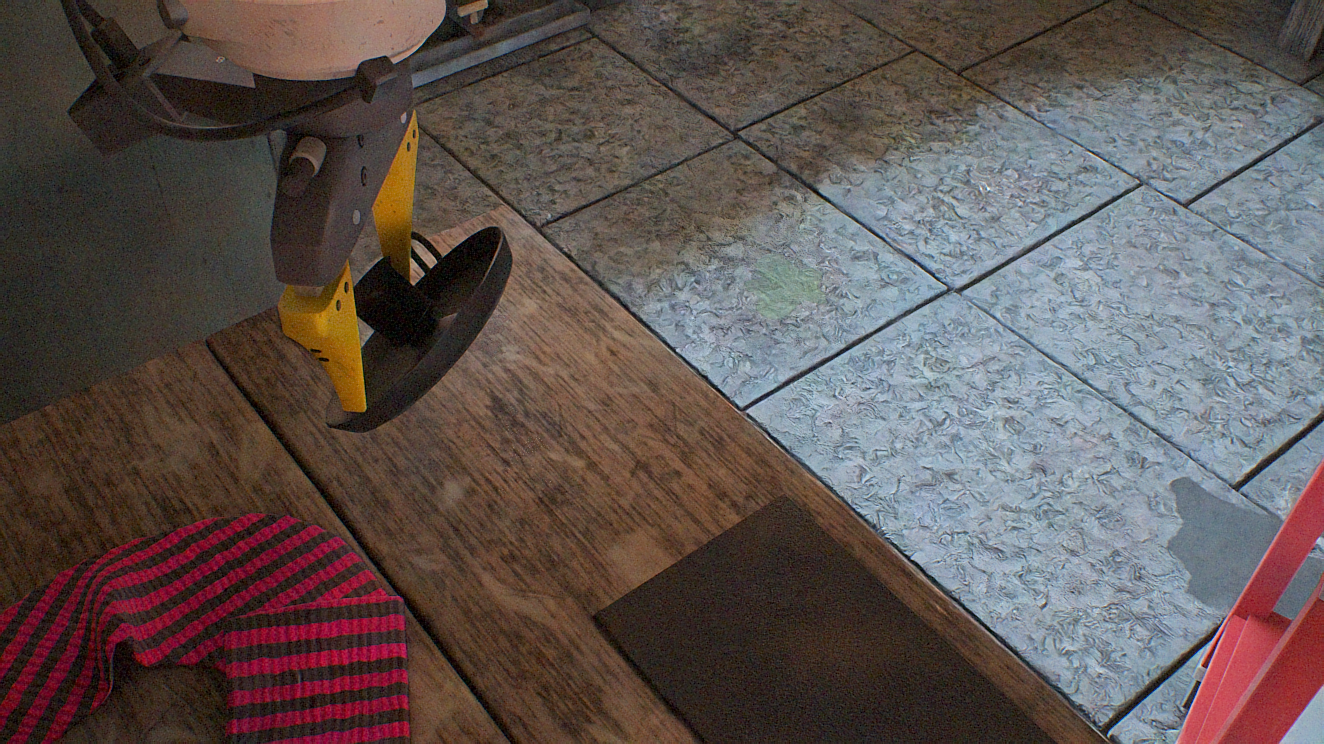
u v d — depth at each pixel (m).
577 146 2.435
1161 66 2.686
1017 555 1.762
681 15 2.793
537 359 0.850
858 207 2.315
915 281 2.174
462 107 2.520
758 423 1.934
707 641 0.691
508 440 0.798
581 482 0.775
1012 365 2.030
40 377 1.196
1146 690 1.628
